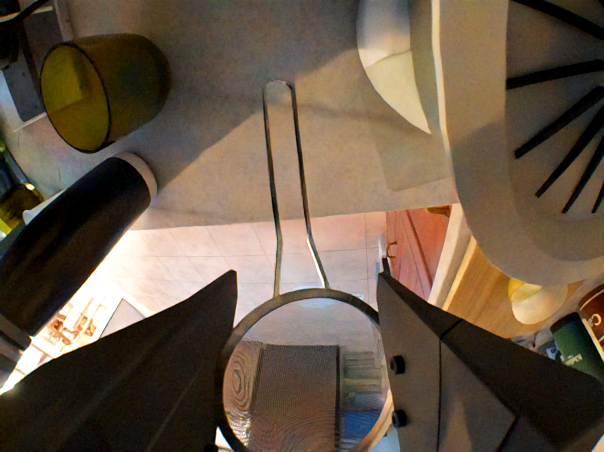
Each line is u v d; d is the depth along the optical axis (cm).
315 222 145.7
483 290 31.0
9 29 7.5
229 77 17.5
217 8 14.3
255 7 14.4
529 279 5.5
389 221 114.6
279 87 18.0
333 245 156.9
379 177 22.5
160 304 236.7
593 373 29.6
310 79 17.6
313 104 18.8
